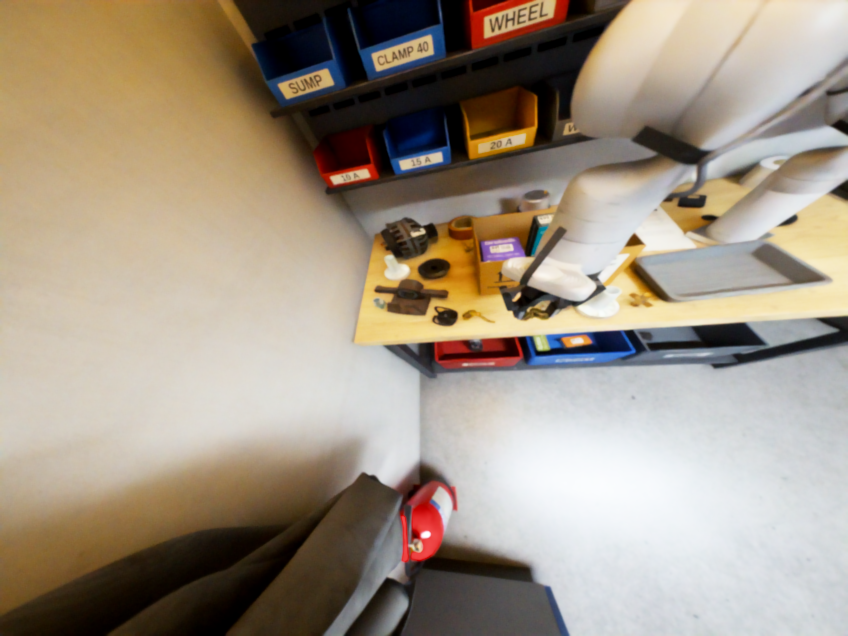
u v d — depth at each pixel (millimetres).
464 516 991
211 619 172
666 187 154
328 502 359
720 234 550
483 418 1200
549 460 1043
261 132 459
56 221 205
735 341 949
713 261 544
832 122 369
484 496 1016
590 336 1201
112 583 169
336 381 573
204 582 176
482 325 574
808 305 449
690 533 837
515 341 1081
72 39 231
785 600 720
